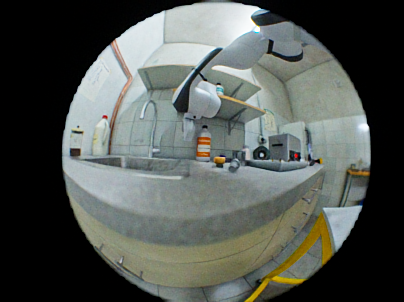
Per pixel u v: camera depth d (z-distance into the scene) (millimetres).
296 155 470
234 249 108
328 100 376
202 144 517
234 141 751
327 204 422
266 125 884
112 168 89
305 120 952
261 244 138
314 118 763
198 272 81
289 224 190
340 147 346
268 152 485
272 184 111
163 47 420
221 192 90
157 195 64
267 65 884
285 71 836
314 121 776
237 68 179
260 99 876
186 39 442
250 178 153
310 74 460
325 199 492
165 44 411
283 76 994
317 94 544
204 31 326
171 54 497
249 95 650
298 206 197
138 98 465
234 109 539
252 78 855
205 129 548
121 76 221
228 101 449
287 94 1194
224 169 255
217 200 71
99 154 194
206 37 455
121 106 402
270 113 920
